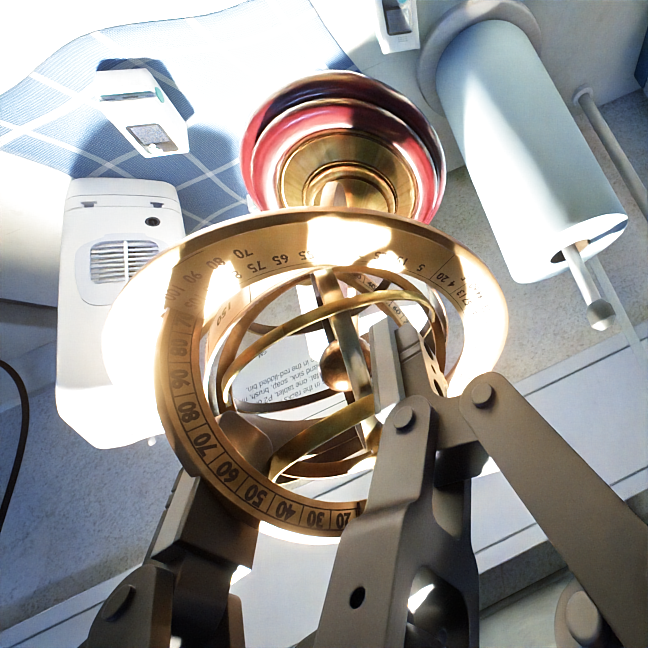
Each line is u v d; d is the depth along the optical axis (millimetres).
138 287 101
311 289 290
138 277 99
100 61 267
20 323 461
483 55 339
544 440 68
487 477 404
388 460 76
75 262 299
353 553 59
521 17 371
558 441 67
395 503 68
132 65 277
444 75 364
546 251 306
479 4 342
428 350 117
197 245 99
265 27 292
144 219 339
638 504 423
